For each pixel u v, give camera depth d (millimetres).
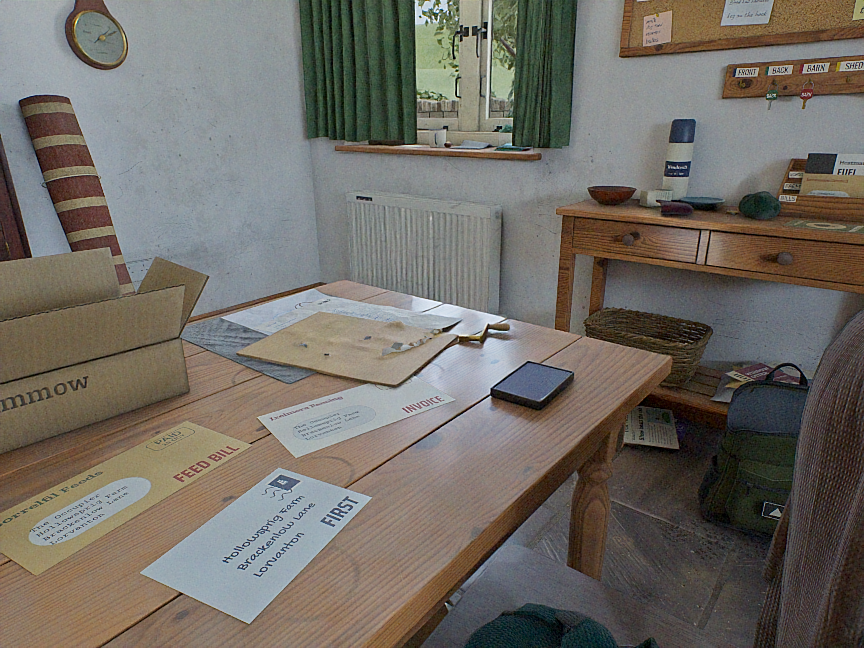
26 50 2132
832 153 1683
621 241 1859
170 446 645
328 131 2971
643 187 2116
